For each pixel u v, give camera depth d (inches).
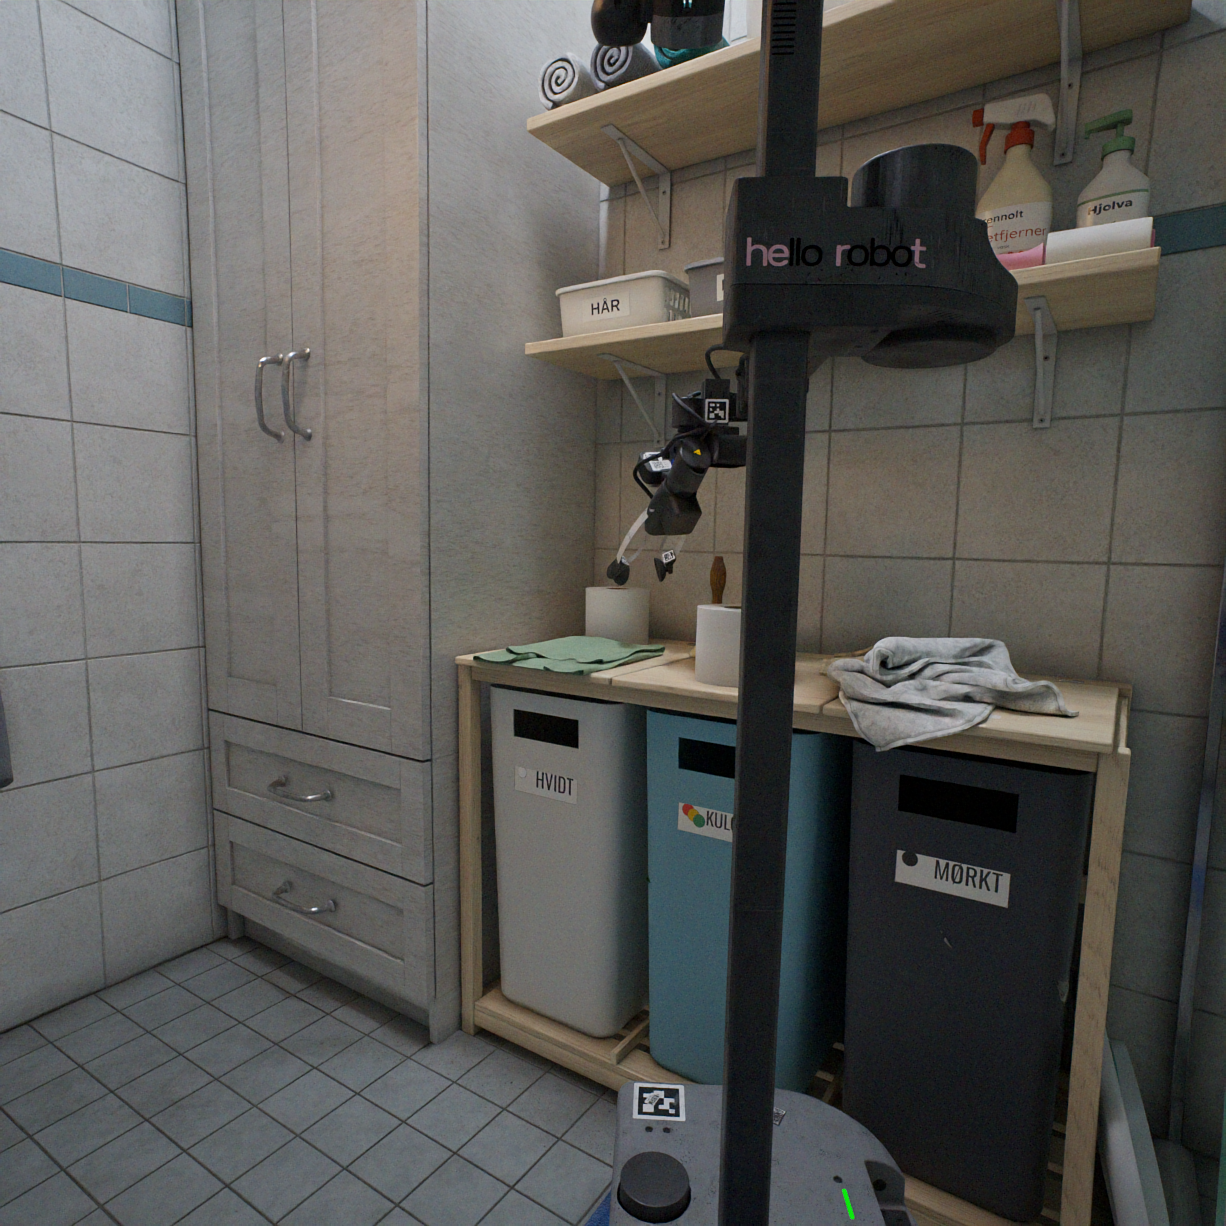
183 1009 53.52
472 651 50.35
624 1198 30.69
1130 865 43.14
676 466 41.16
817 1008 42.88
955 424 46.17
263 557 55.19
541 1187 39.38
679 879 42.73
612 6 25.15
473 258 47.67
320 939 54.92
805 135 21.01
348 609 50.57
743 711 22.96
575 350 49.40
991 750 32.74
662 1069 44.88
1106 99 40.90
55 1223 37.24
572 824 46.41
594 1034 47.42
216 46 53.17
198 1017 52.64
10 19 47.47
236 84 52.37
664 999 44.15
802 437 21.95
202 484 58.12
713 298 45.42
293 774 55.45
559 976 48.31
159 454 56.10
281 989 56.21
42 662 50.97
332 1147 41.70
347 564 50.25
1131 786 42.80
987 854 33.91
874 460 48.82
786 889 39.36
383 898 50.72
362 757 50.61
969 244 21.04
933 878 35.24
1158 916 42.63
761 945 23.63
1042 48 40.66
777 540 22.26
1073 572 43.44
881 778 36.10
